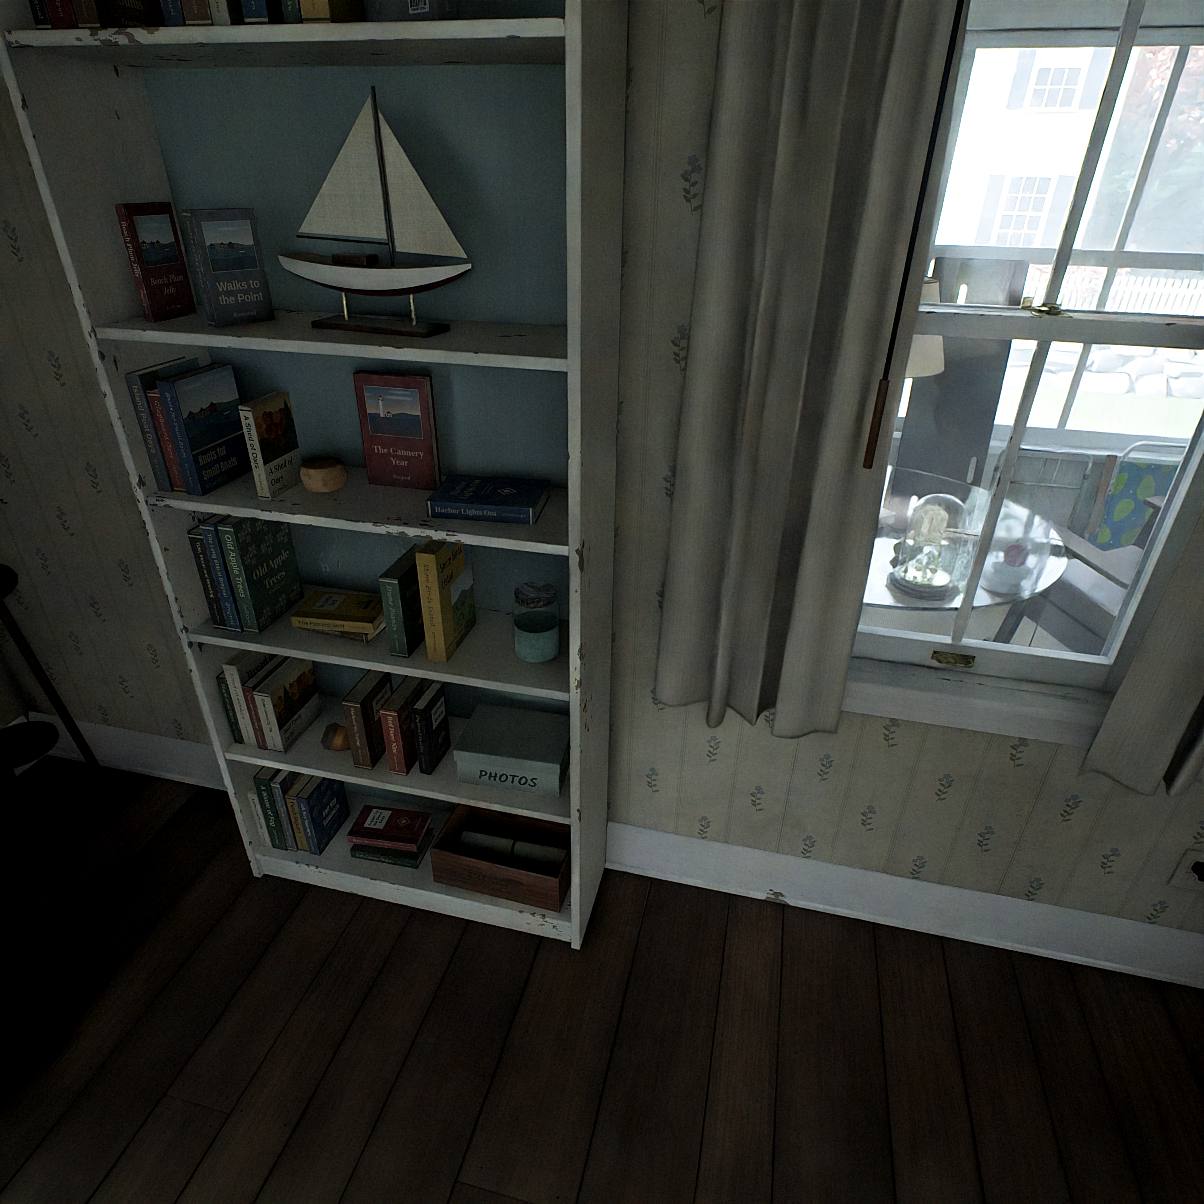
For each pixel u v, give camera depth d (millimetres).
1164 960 1819
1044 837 1744
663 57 1195
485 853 2023
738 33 1034
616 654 1776
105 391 1405
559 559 1673
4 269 1660
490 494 1455
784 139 1072
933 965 1866
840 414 1231
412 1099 1579
